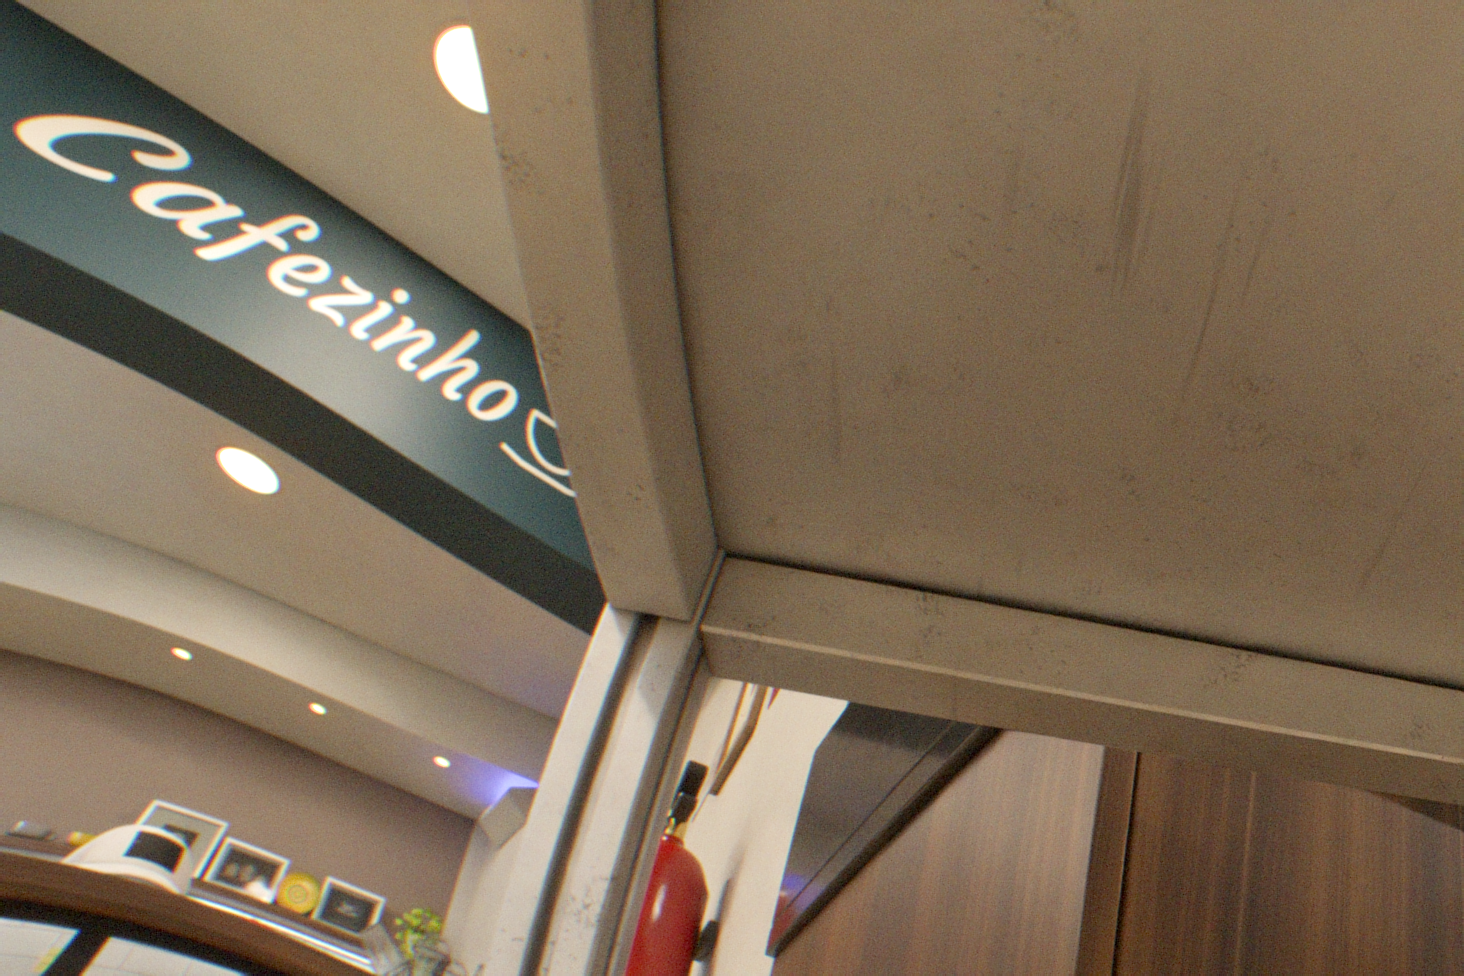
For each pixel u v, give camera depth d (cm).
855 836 88.2
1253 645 48.9
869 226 31.5
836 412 37.8
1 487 305.1
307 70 192.4
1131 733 47.6
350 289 219.3
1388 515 42.1
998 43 26.8
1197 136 29.4
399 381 227.9
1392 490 41.0
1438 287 33.6
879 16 25.9
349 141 207.1
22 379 265.0
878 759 90.3
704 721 293.4
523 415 257.3
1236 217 31.6
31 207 175.0
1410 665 49.8
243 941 170.0
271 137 204.5
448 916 424.3
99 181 183.0
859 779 93.9
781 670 44.2
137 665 348.3
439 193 222.8
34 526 313.7
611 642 40.2
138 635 330.3
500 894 396.7
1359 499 41.4
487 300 252.8
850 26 26.0
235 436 284.9
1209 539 43.3
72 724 343.6
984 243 32.2
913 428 38.5
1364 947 60.5
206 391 203.6
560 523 260.8
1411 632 47.9
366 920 390.2
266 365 199.4
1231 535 43.1
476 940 401.5
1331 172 30.3
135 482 301.5
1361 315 34.5
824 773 108.5
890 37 26.4
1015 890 58.5
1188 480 40.7
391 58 192.0
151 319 186.6
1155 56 27.3
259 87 195.0
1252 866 58.0
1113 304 34.2
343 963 186.0
